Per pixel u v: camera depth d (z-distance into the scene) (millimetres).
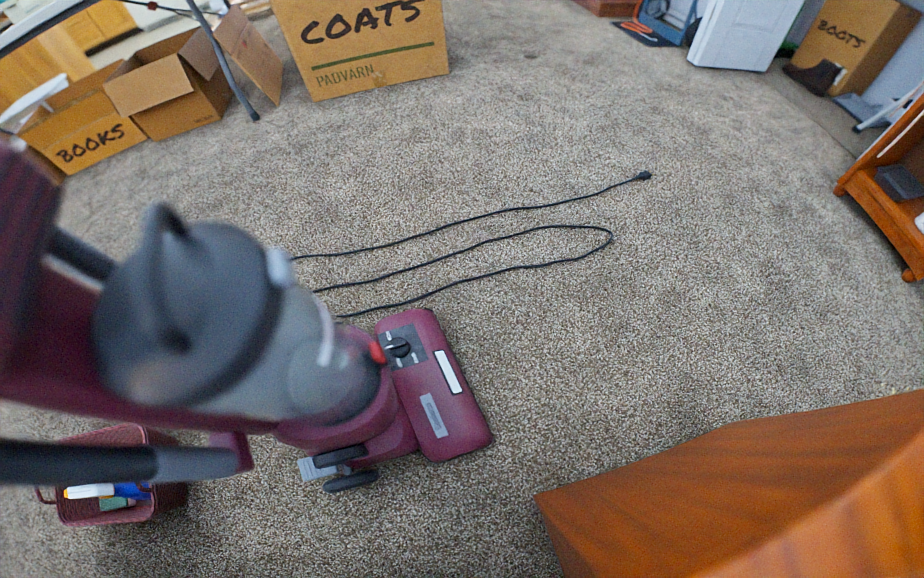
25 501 552
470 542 552
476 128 1089
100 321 176
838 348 664
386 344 671
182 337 160
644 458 558
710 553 166
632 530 257
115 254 947
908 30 794
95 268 253
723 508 227
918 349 627
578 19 1563
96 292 216
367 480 548
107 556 512
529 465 617
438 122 1116
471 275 831
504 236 862
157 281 147
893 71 997
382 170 1015
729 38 1119
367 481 549
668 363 694
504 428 662
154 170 1145
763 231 845
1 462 109
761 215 868
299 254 886
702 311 748
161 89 1017
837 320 698
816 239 825
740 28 1068
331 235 910
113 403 193
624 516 301
